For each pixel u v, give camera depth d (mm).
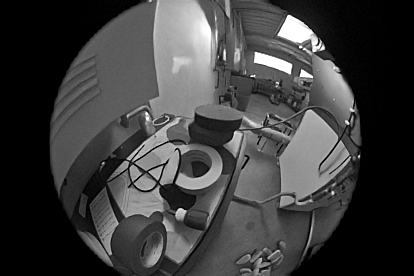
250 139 1236
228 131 223
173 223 132
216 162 197
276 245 222
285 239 228
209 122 212
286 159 677
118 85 100
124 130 369
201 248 93
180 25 237
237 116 227
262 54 3120
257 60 3649
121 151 280
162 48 311
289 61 2244
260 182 746
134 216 74
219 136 218
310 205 226
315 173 236
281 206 439
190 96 830
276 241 257
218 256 277
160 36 227
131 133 420
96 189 129
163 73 446
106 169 203
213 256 280
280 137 761
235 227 466
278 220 416
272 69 3475
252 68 4191
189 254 79
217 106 295
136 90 147
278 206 509
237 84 1917
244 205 601
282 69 3087
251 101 2896
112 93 95
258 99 3371
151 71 154
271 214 484
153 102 457
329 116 143
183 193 188
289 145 683
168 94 579
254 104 2626
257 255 197
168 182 207
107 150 286
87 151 163
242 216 530
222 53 827
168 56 391
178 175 172
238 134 355
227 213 565
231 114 236
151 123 340
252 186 726
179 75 579
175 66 496
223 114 230
